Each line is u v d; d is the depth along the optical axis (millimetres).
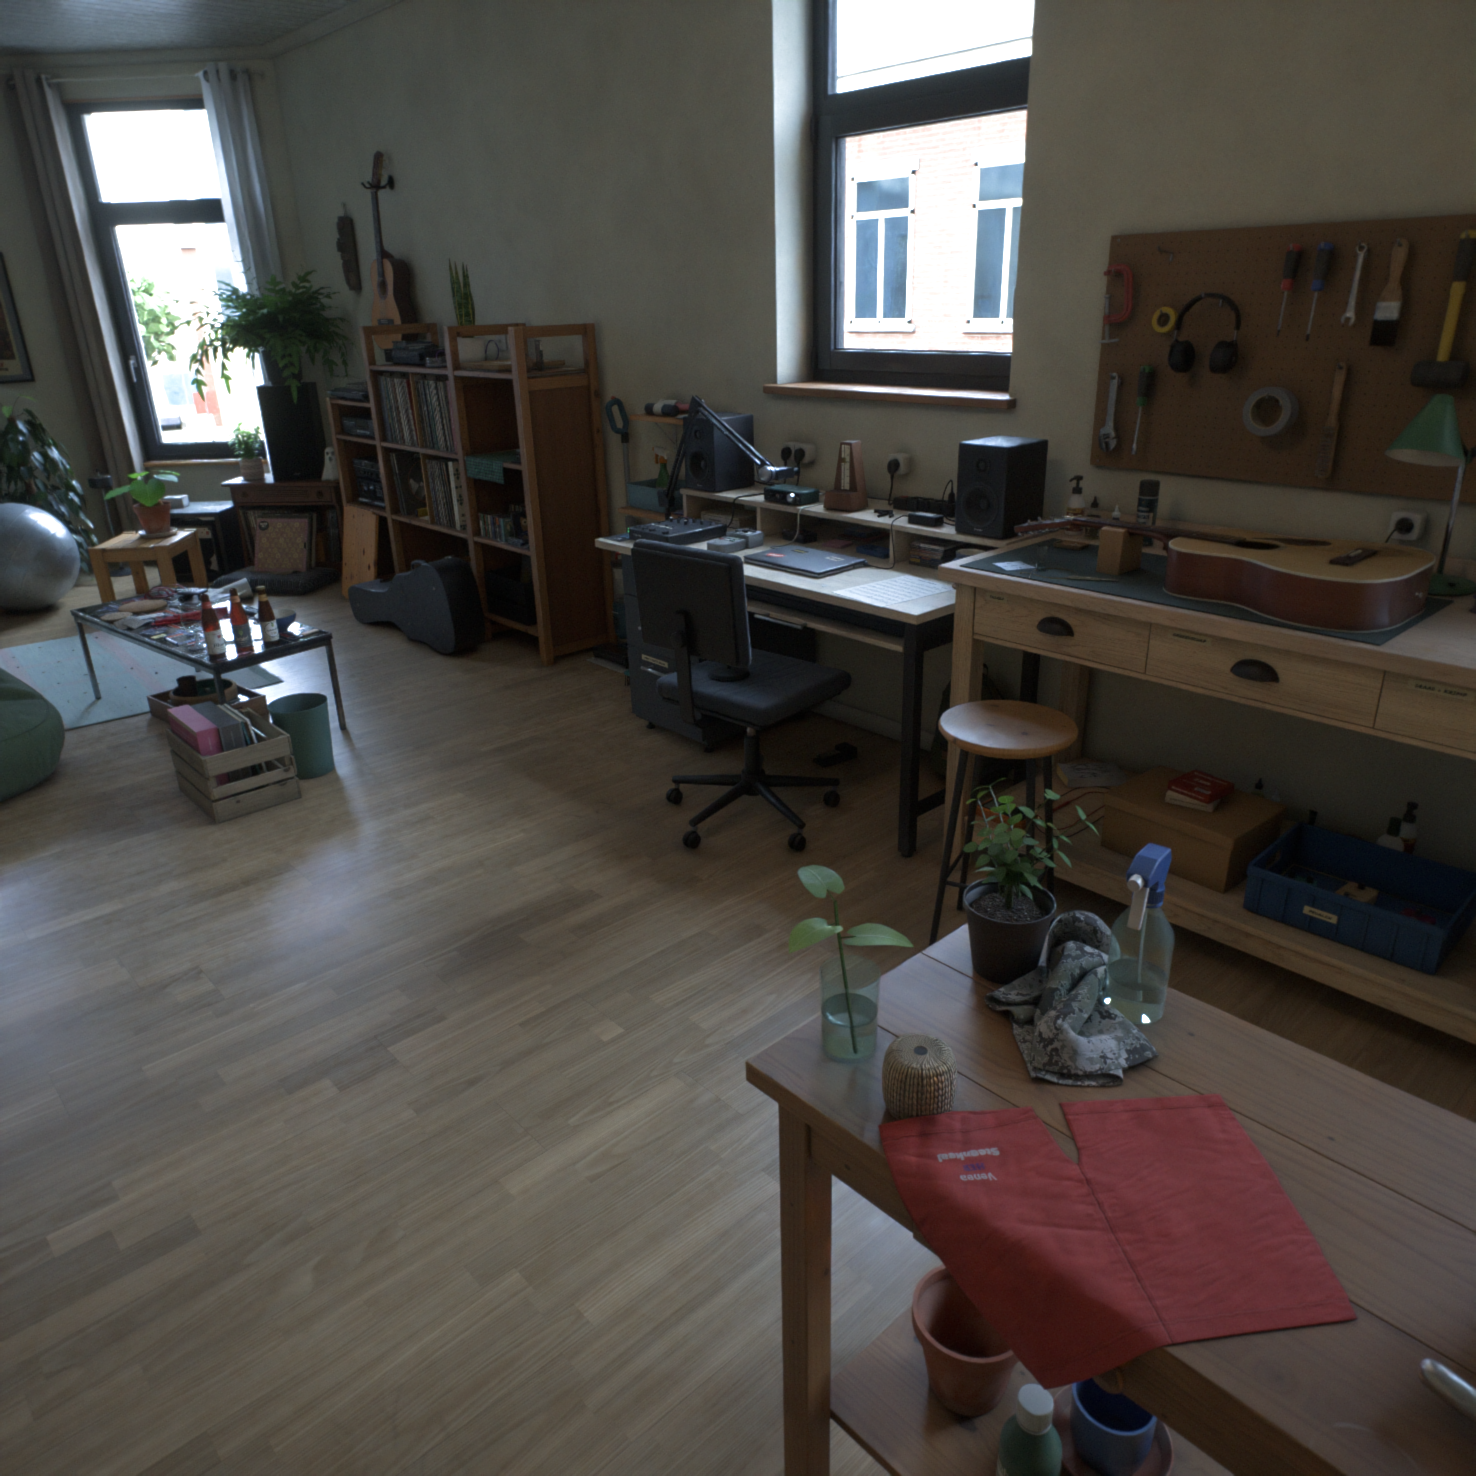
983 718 2582
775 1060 1215
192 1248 1947
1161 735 3239
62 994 2681
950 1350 1491
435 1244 1941
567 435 4723
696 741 4074
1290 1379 847
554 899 3037
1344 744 2856
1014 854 1267
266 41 6065
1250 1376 851
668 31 3920
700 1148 2140
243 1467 1578
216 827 3515
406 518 5594
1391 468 2578
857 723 4158
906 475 3676
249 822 3543
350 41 5531
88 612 4502
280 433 6446
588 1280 1861
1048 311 3136
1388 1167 1045
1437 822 2740
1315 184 2555
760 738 4083
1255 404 2704
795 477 4061
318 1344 1761
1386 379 2536
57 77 6283
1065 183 2996
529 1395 1669
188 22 5602
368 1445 1603
